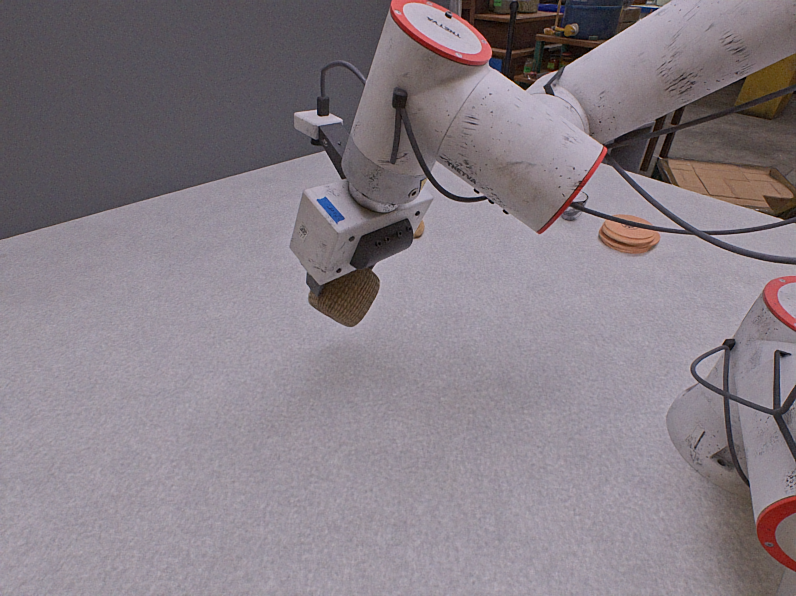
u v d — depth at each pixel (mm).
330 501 465
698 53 300
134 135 968
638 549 427
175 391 582
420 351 643
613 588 401
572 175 293
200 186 1107
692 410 502
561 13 2804
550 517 452
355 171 366
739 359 426
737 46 290
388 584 403
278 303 732
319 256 409
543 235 916
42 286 767
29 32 783
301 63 1144
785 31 278
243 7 993
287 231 925
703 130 4238
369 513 455
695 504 463
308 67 1161
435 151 325
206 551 424
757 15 277
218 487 476
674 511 457
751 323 423
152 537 434
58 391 581
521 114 295
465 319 701
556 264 829
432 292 758
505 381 598
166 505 460
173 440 523
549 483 482
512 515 454
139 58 909
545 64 2911
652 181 1144
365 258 416
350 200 401
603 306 729
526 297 747
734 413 449
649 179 1154
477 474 490
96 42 851
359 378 602
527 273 805
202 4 938
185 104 1007
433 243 888
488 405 566
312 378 601
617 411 559
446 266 822
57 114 862
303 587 400
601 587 401
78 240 893
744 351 422
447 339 664
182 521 447
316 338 665
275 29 1061
